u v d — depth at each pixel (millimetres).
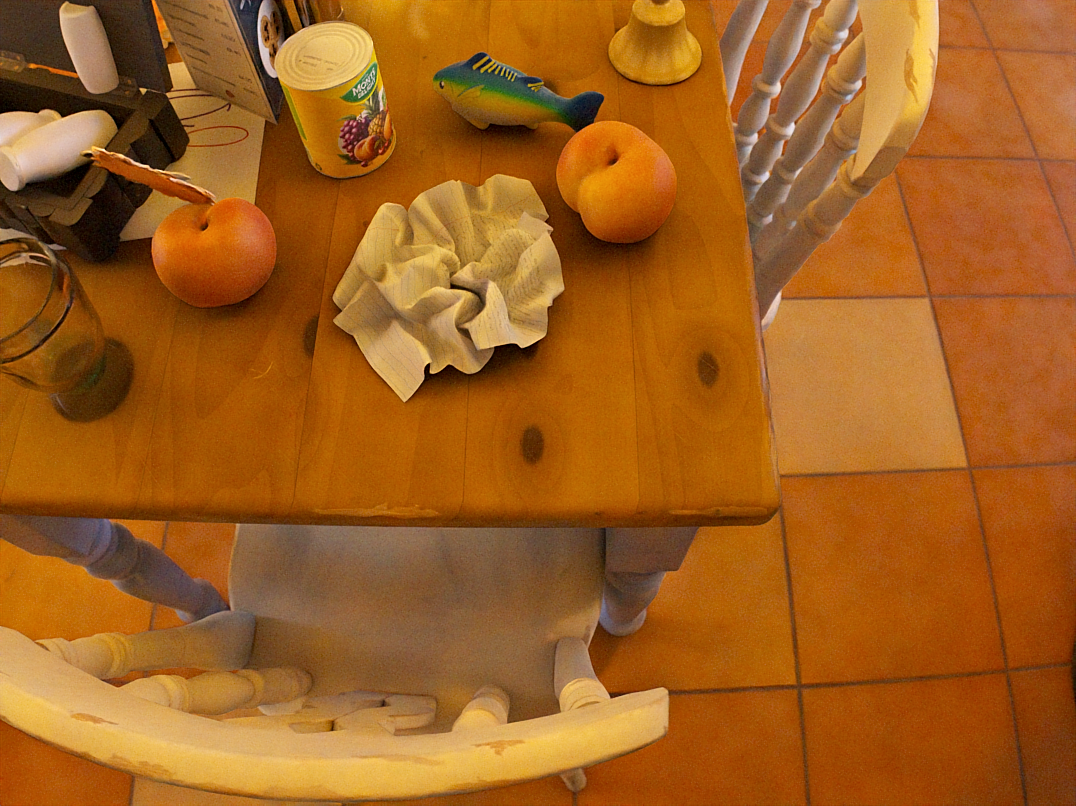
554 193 673
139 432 598
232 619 792
